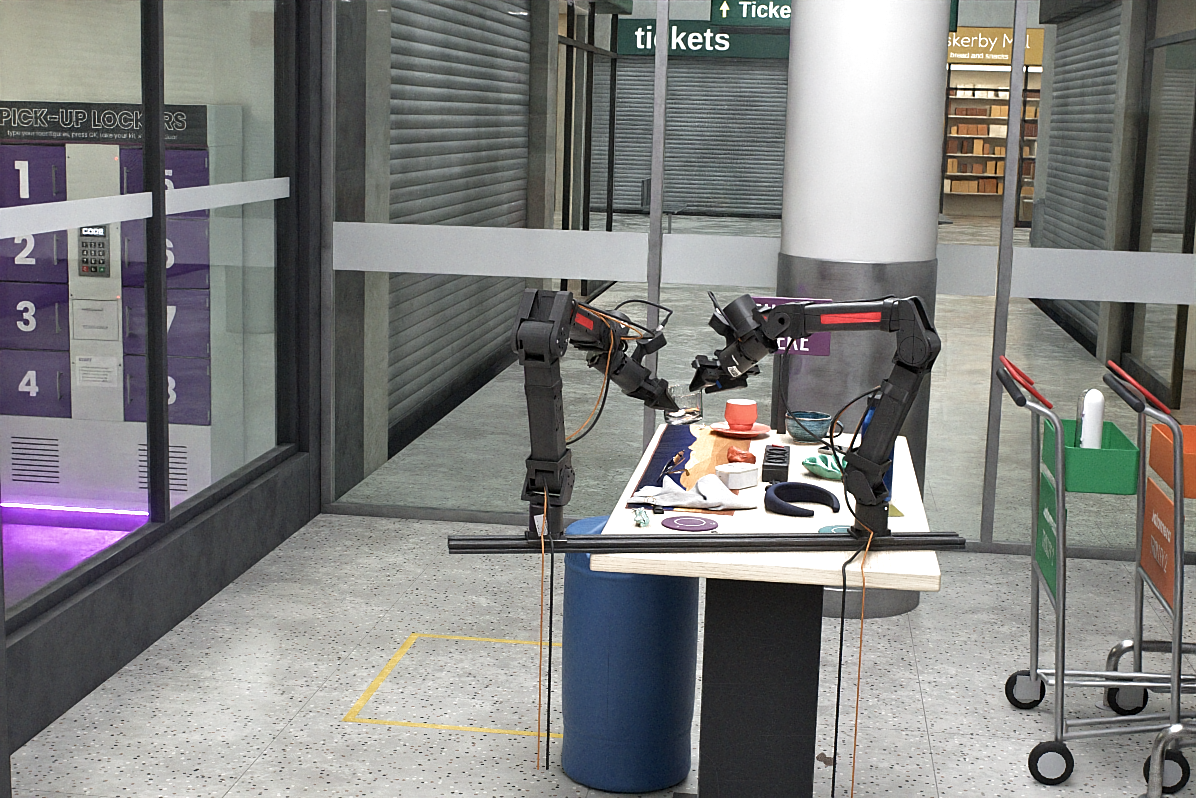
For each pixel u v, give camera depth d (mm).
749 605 3141
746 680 3165
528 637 5579
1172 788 4385
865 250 5689
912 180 5685
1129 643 4997
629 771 4285
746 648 3155
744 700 3172
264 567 6331
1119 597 6240
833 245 5715
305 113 6762
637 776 4289
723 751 3193
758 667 3158
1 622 4058
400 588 6106
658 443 4006
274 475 6546
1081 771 4538
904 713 4954
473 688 5070
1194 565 6727
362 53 7488
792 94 5806
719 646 3161
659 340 3207
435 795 4268
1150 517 4736
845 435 4181
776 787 3191
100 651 4982
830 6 5611
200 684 5033
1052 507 4591
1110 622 5920
